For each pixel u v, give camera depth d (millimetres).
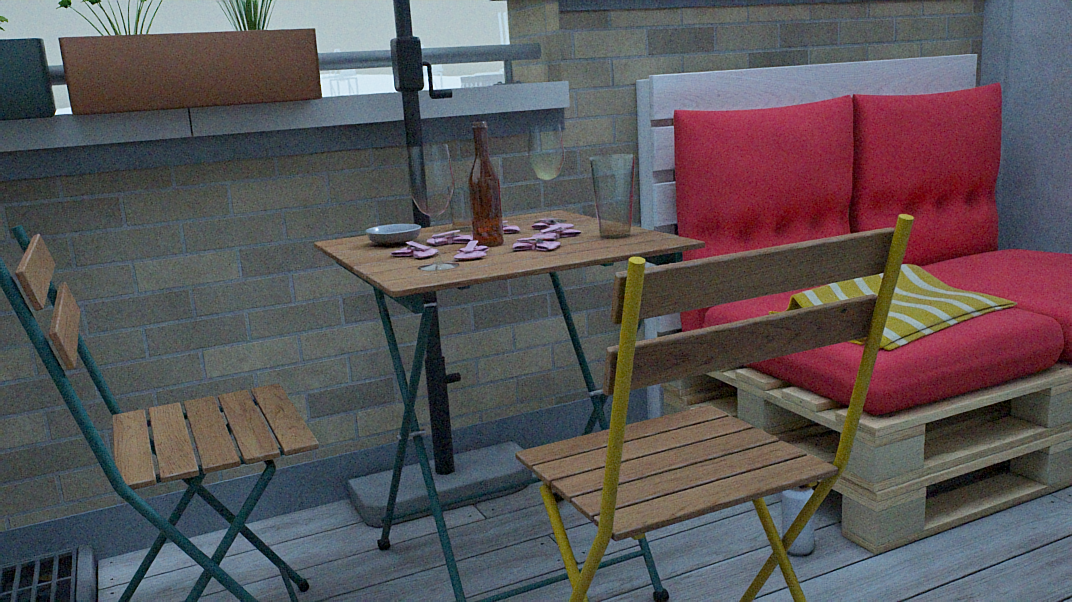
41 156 1888
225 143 2037
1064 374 2064
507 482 2276
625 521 1149
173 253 2039
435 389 2228
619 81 2435
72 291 1966
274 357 2181
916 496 1920
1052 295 2207
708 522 2084
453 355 2381
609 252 1576
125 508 2095
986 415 2231
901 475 1893
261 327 2154
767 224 2409
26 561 2012
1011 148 2941
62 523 2043
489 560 1979
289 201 2126
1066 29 2715
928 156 2594
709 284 1028
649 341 1035
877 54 2797
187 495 1739
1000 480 2151
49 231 1925
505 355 2447
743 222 2391
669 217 2478
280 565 1858
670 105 2411
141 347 2048
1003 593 1739
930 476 1927
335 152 2150
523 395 2494
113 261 1990
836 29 2711
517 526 2122
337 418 2278
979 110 2685
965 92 2704
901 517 1912
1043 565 1824
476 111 2237
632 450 1364
